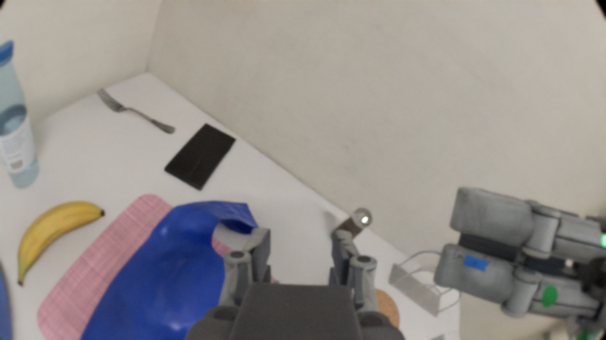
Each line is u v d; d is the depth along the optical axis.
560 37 0.202
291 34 0.386
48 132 0.298
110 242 0.270
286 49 0.403
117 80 0.472
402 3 0.300
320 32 0.369
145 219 0.319
